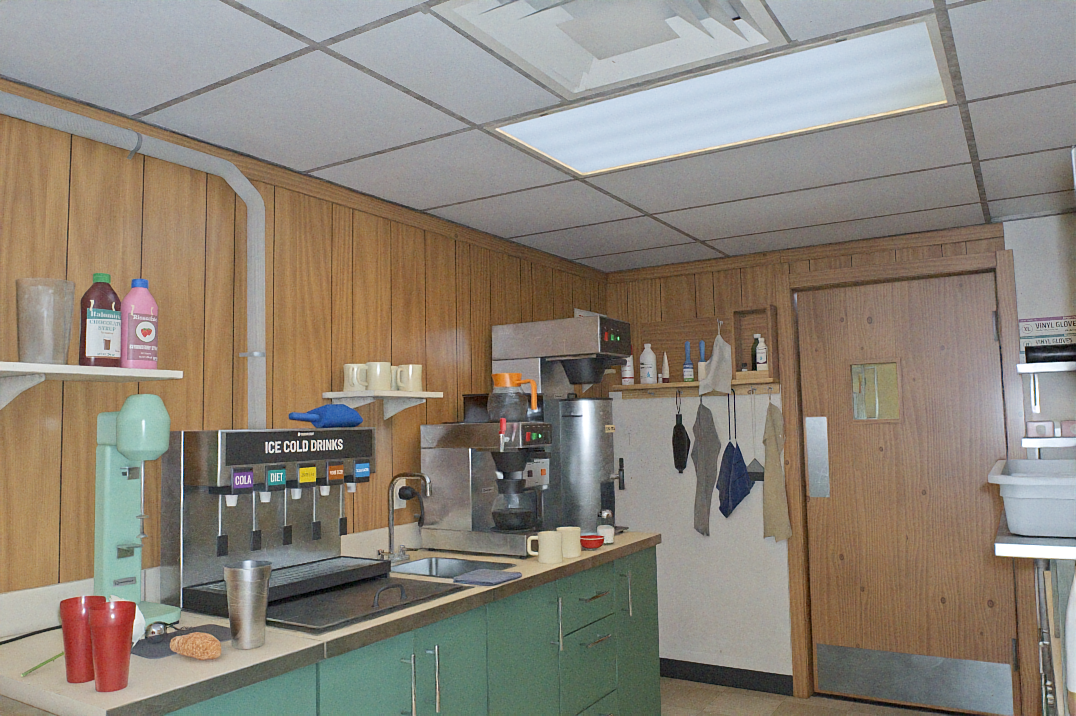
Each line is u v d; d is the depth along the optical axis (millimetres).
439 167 2654
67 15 1616
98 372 1814
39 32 1680
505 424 2810
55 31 1678
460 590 2253
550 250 3993
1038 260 3490
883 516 3830
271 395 2540
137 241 2180
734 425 4109
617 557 2982
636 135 2425
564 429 3323
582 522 3244
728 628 4115
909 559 3757
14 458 1876
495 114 2224
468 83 2012
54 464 1955
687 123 2334
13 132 1916
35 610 1872
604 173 2775
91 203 2075
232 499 2090
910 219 3498
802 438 4064
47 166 1983
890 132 2417
